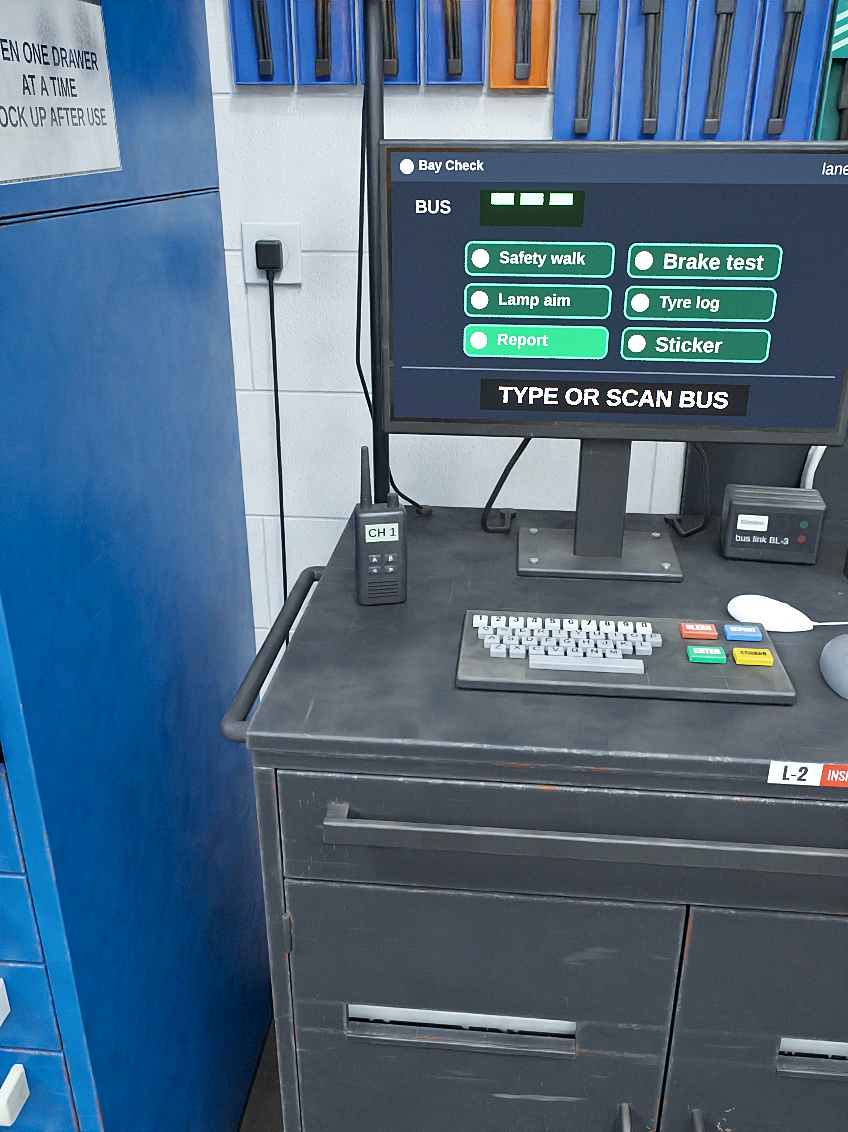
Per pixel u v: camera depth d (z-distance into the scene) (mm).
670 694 916
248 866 1642
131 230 1054
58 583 917
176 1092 1316
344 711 903
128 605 1086
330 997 992
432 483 1505
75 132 915
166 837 1238
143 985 1178
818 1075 968
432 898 929
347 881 937
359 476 1512
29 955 979
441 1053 1009
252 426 1496
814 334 1053
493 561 1228
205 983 1427
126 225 1040
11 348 816
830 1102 986
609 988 953
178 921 1296
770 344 1061
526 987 962
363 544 1074
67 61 894
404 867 917
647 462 1461
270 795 900
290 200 1359
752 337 1060
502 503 1508
